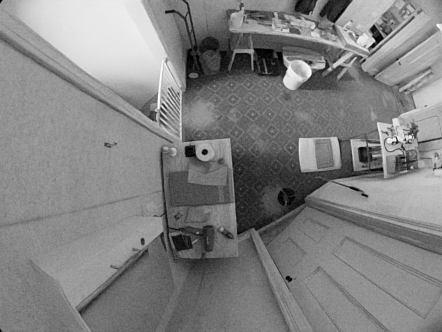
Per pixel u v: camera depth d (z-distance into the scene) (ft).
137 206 2.458
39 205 0.654
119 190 1.996
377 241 2.121
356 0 2.166
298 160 6.322
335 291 2.103
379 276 1.492
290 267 3.922
